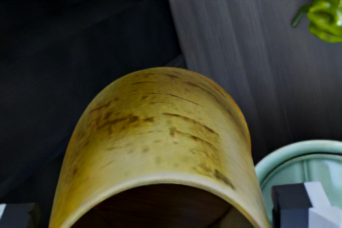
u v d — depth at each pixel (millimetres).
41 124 330
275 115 460
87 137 232
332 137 449
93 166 199
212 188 177
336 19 380
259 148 475
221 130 230
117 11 409
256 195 201
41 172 352
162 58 453
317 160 394
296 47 435
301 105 449
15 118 313
